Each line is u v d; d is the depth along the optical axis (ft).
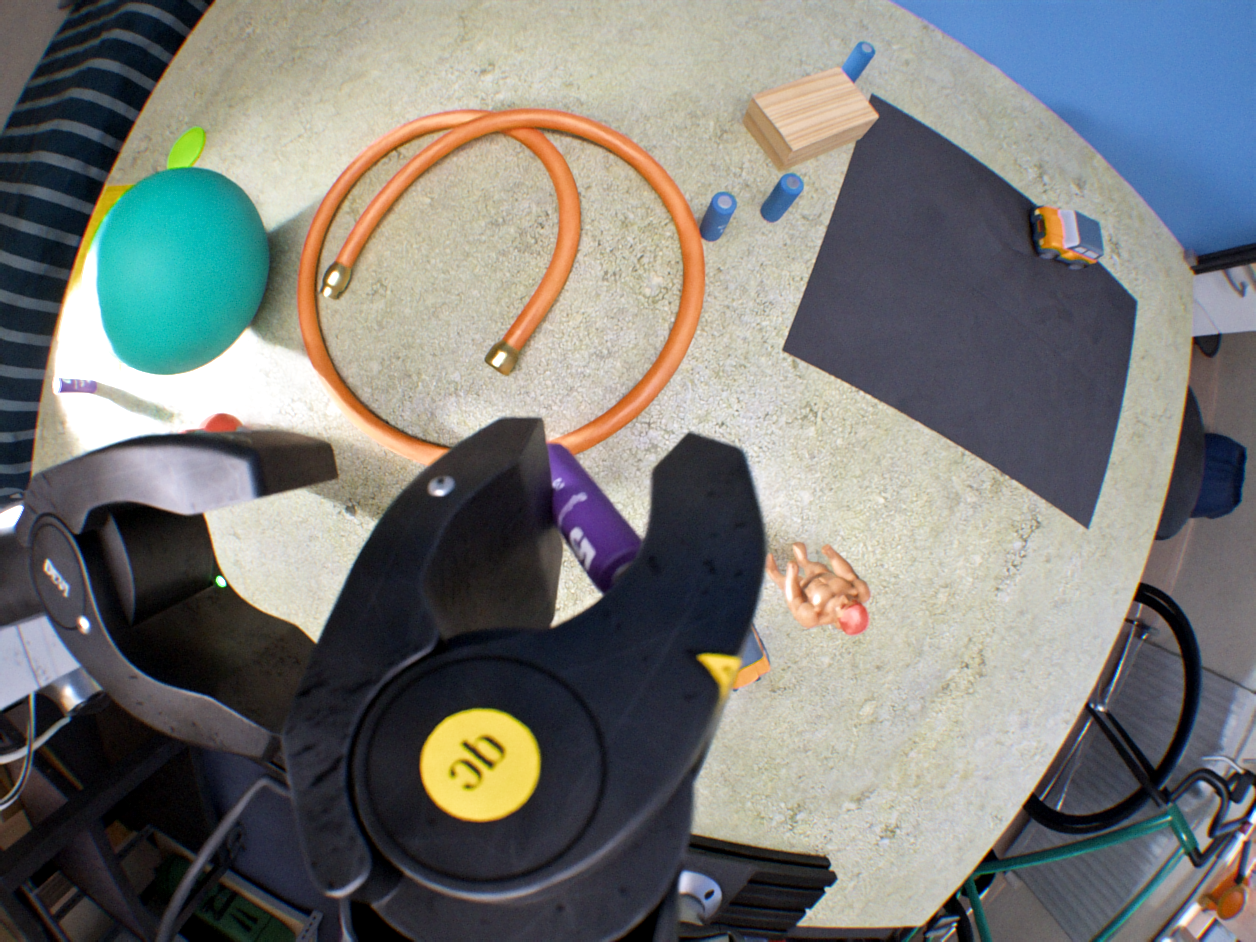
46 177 1.846
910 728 1.475
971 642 1.450
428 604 0.308
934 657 1.452
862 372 1.371
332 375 1.318
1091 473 1.402
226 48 1.231
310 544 1.407
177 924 2.435
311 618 1.428
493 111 1.259
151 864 3.941
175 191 0.829
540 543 0.501
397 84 1.281
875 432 1.388
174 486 0.374
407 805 0.208
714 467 0.416
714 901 1.315
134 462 0.357
